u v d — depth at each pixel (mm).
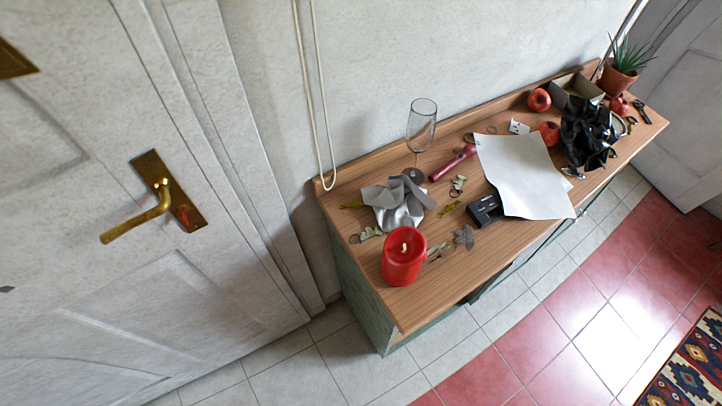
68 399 764
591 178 773
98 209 415
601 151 704
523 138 850
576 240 1569
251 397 1166
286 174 659
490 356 1259
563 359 1225
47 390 675
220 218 591
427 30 567
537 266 1493
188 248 599
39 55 253
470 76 744
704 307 1314
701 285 1381
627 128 898
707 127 1395
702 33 1285
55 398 723
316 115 586
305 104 553
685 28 1323
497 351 1271
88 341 617
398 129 751
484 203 702
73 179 358
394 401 1168
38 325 498
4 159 299
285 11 407
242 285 819
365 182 765
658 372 1150
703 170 1478
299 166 663
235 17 376
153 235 521
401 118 727
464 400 1159
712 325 1260
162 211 420
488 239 675
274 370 1236
